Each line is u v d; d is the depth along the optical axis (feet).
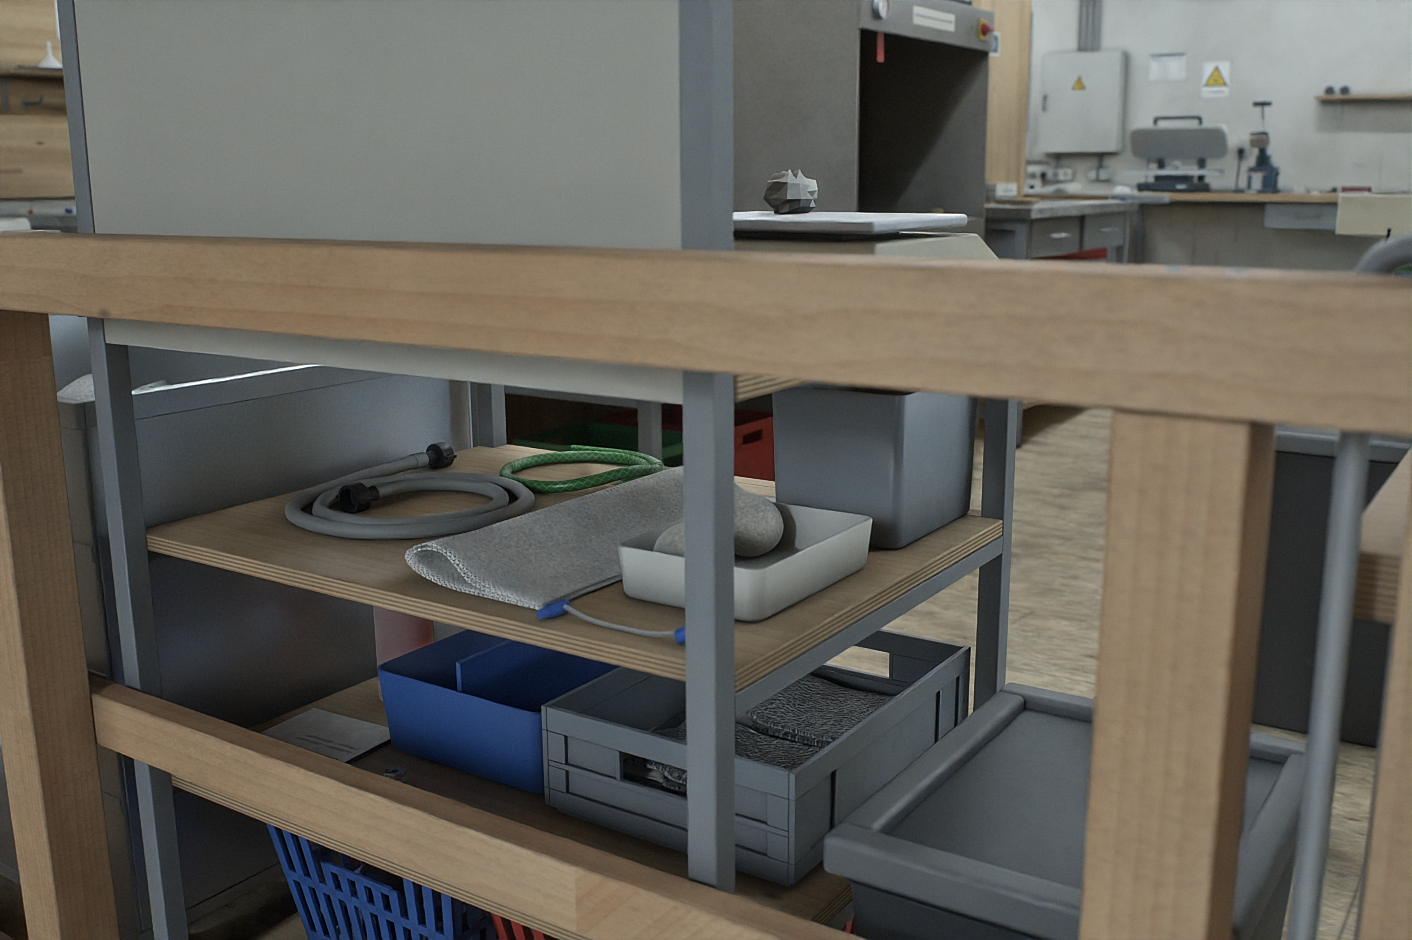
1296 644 7.941
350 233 3.764
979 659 5.021
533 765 4.686
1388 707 2.337
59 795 4.653
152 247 3.676
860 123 15.786
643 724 5.001
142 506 4.713
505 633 3.831
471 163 3.468
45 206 17.410
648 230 3.198
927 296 2.432
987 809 3.557
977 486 14.449
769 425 12.153
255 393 5.259
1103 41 27.167
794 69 12.689
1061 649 9.525
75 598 4.625
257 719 5.494
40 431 4.451
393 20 3.529
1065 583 11.044
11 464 4.380
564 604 3.839
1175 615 2.285
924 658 5.144
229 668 5.350
